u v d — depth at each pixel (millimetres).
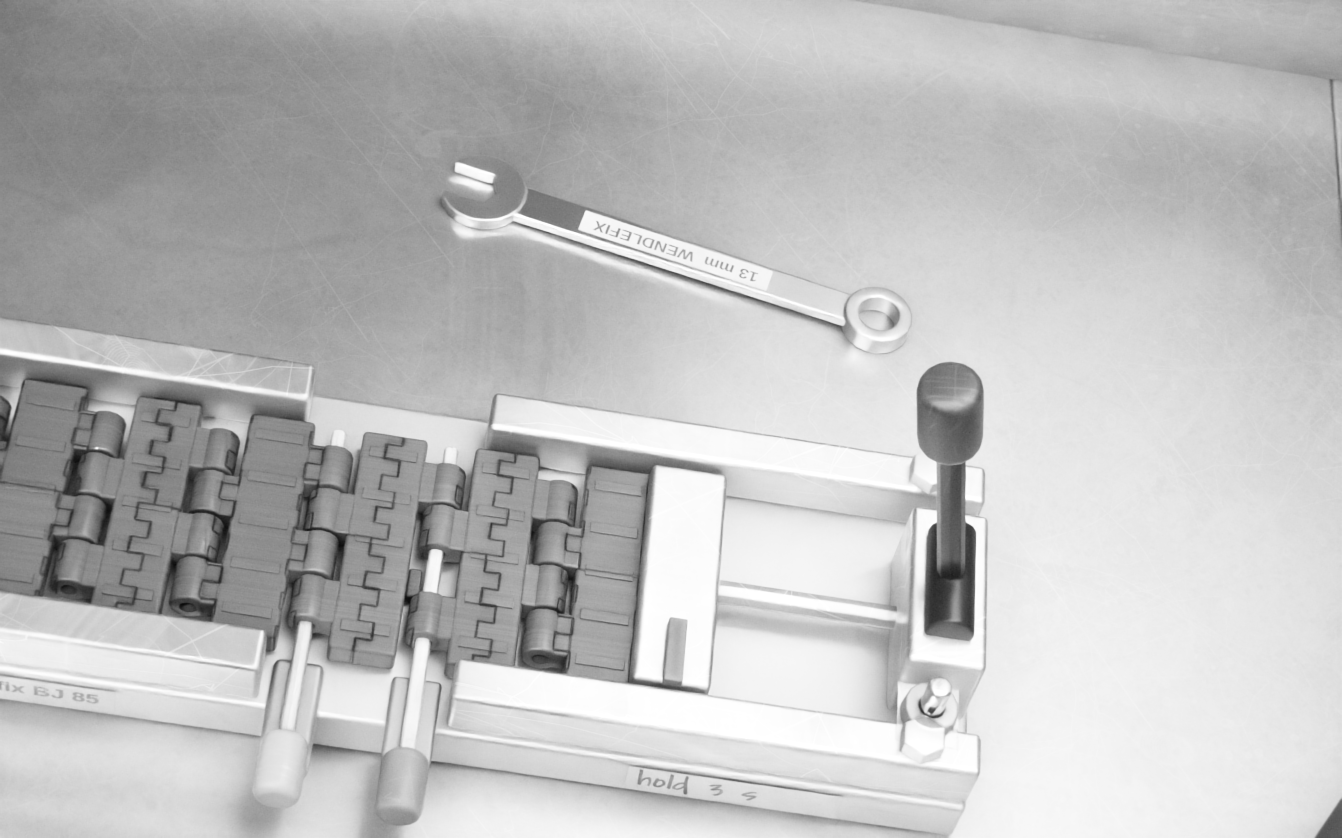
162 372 975
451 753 946
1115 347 1095
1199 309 1112
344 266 1063
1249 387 1094
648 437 990
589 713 926
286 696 927
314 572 950
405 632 947
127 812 926
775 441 997
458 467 982
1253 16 1167
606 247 1082
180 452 969
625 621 957
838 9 1174
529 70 1131
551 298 1069
